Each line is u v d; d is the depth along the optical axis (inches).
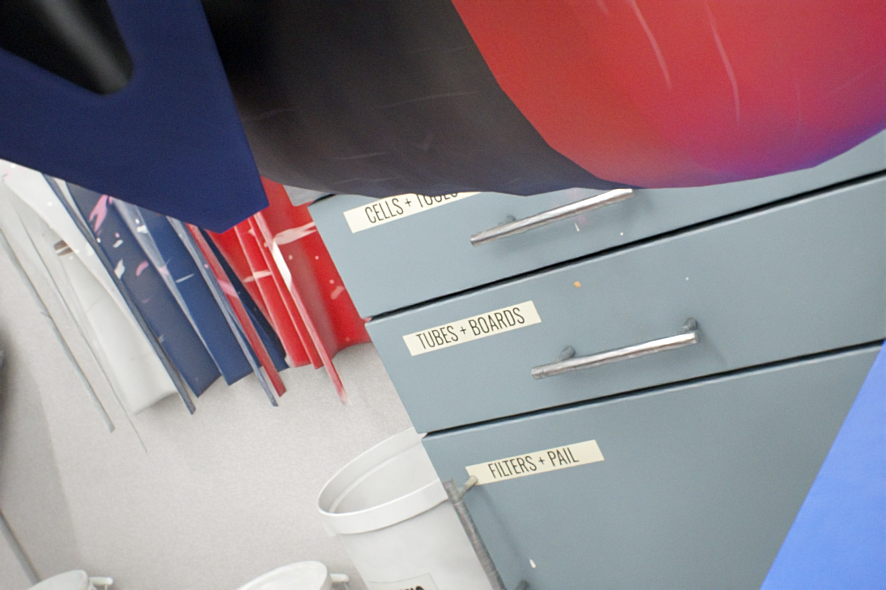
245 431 87.80
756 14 2.16
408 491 76.96
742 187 41.24
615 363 46.51
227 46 3.52
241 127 3.29
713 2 2.15
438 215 47.66
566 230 45.18
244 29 3.35
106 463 97.12
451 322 49.47
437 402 51.55
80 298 82.99
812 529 19.26
